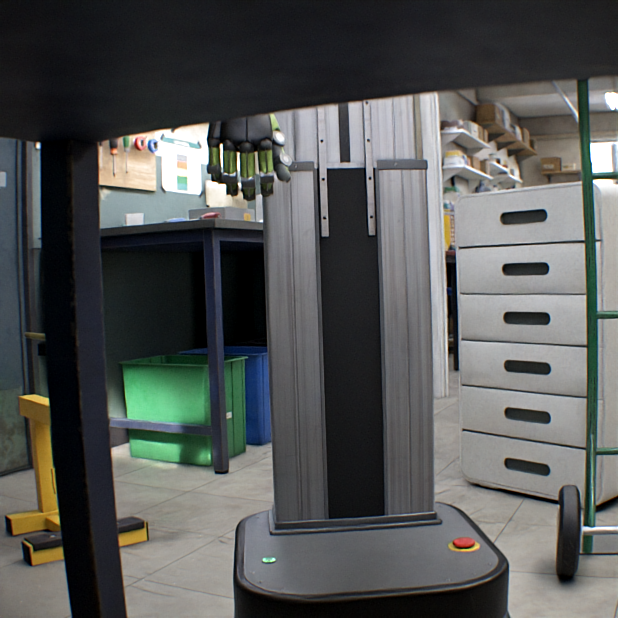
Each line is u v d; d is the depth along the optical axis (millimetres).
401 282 1220
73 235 654
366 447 1225
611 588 1456
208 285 2568
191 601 1520
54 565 1712
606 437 1938
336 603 952
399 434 1229
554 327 2053
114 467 2704
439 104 7162
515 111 10214
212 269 2558
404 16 371
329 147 1209
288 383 1213
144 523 1892
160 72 460
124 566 1720
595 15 361
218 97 537
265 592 978
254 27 383
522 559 1675
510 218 2170
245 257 3994
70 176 651
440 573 1016
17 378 2636
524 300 2131
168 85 494
